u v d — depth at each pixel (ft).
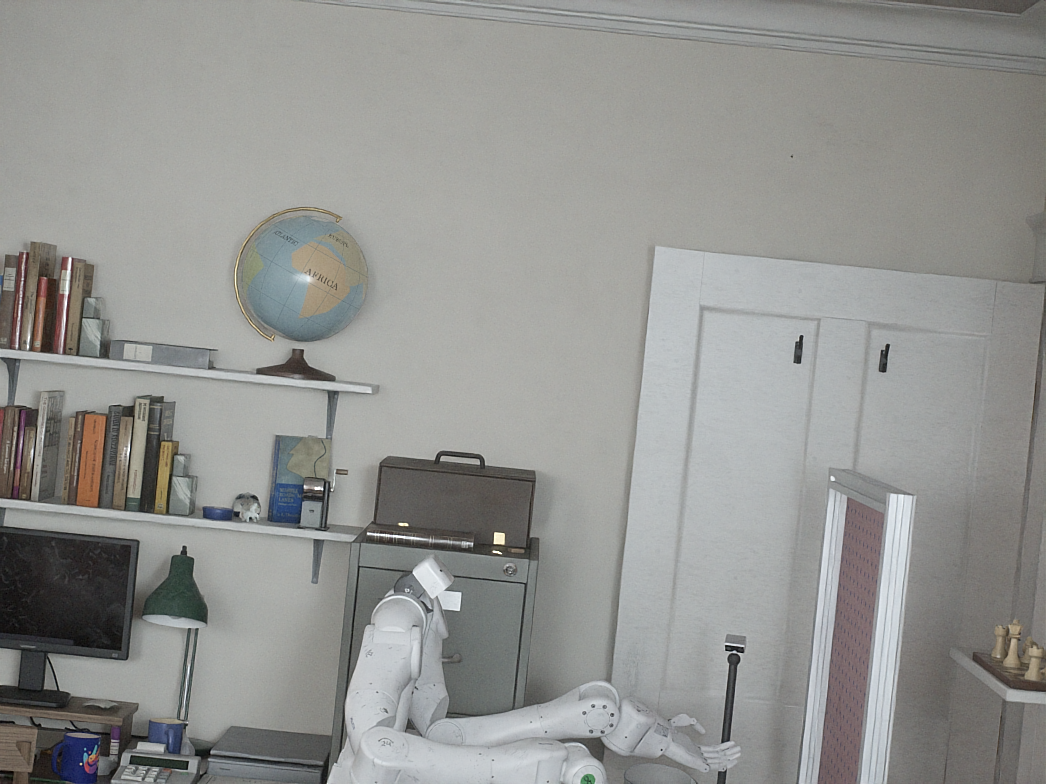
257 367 19.853
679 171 19.791
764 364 19.175
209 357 19.855
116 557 19.111
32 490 19.160
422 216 19.818
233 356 19.853
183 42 19.810
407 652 14.644
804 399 19.165
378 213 19.821
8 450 19.134
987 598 19.090
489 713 17.702
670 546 19.192
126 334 19.858
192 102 19.818
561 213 19.806
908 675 19.162
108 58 19.818
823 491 19.135
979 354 19.100
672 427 19.178
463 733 15.875
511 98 19.793
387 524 18.396
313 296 18.860
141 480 19.151
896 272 19.084
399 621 14.777
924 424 19.127
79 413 19.154
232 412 19.862
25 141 19.837
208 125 19.821
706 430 19.202
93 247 19.848
